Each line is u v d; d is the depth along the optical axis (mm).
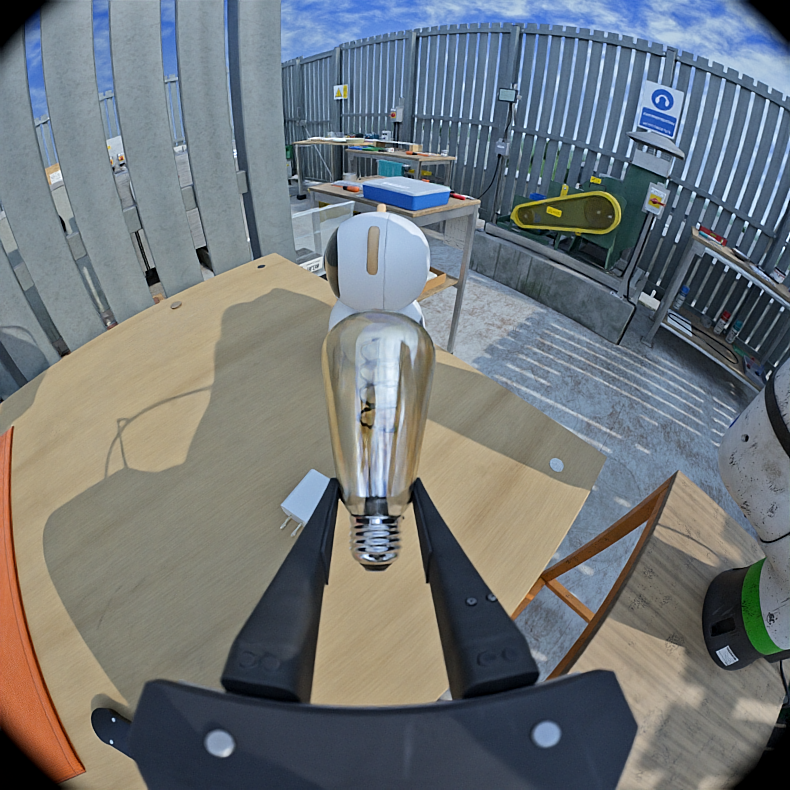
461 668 62
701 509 362
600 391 1572
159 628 195
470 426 375
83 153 294
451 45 2096
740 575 234
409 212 940
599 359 1763
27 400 353
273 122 516
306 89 3553
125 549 238
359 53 2726
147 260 1874
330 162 4134
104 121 2351
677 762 118
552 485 322
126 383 396
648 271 2974
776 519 167
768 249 1406
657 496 440
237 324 498
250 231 720
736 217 1393
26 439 302
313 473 298
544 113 2049
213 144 463
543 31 1512
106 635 174
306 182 4738
